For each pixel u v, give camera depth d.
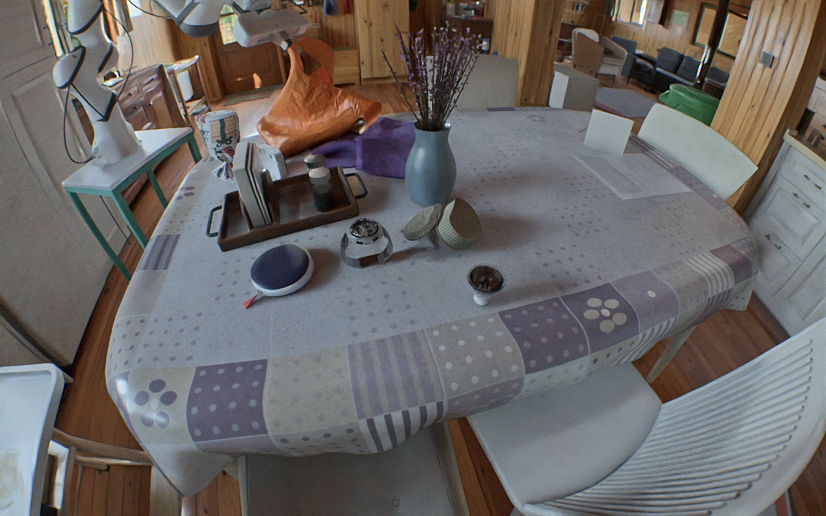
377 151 0.716
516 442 0.567
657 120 0.986
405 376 0.350
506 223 0.572
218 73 3.606
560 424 0.592
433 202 0.581
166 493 0.514
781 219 1.147
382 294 0.449
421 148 0.522
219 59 3.532
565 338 0.390
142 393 0.298
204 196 0.628
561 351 0.383
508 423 0.596
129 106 1.743
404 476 0.477
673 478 0.312
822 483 0.574
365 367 0.359
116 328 0.361
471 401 0.365
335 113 0.808
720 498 0.180
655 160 0.827
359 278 0.469
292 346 0.382
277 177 0.668
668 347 0.904
